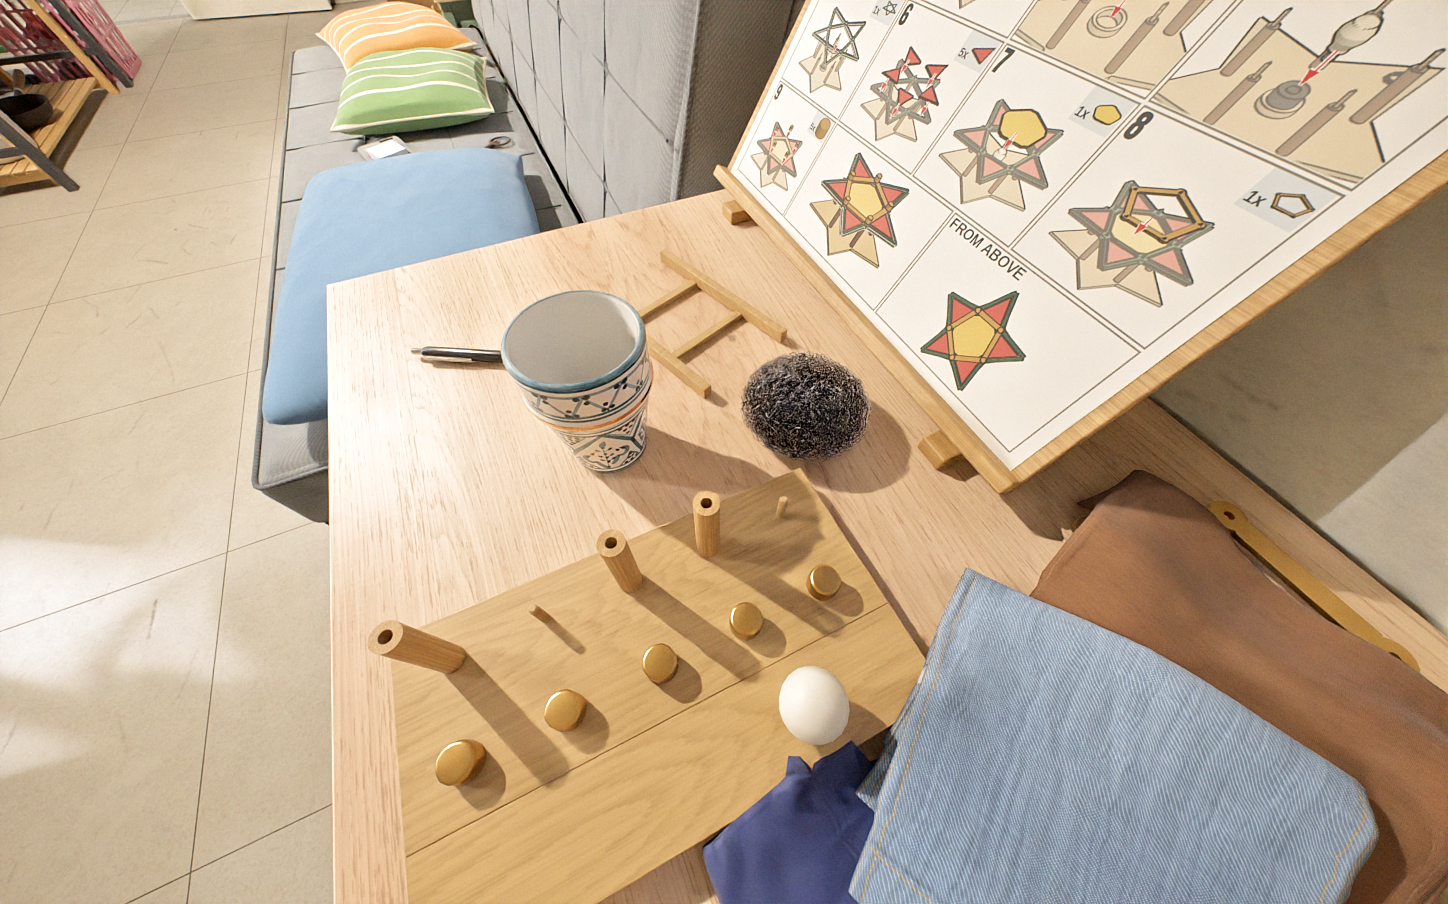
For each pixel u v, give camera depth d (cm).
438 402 36.8
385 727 24.7
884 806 20.9
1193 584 26.7
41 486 114.4
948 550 30.4
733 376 38.6
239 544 106.8
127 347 140.5
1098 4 26.3
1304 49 20.8
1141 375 25.4
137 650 94.3
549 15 85.3
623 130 66.0
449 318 42.1
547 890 19.9
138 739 85.9
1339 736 22.1
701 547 27.1
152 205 182.7
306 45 277.9
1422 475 27.3
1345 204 20.1
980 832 20.2
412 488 32.5
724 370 38.9
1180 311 24.1
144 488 114.4
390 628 20.1
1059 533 31.1
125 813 80.1
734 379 38.4
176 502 112.4
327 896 74.6
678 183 58.2
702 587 27.1
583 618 26.1
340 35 137.6
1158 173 24.6
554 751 22.7
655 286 44.8
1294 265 21.2
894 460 34.2
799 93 43.4
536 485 32.8
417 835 20.9
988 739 22.5
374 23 138.4
